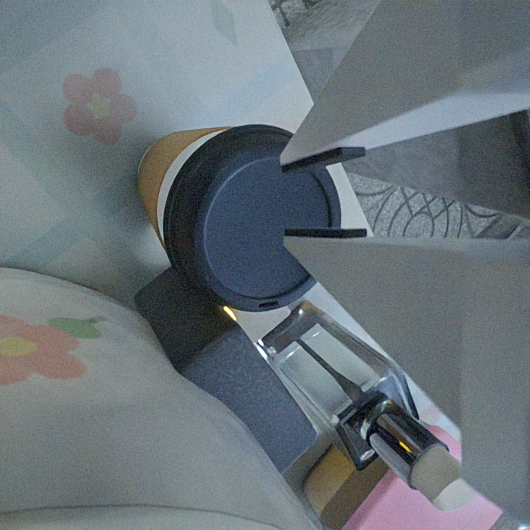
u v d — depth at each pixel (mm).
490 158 726
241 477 118
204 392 161
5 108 197
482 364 50
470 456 53
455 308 57
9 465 83
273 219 153
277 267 159
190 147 160
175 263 152
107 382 123
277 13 1042
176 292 198
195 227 139
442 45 56
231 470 118
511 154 685
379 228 1402
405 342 69
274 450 191
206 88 233
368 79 74
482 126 691
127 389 125
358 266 82
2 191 206
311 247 104
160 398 130
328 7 973
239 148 140
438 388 62
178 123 232
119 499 85
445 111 65
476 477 52
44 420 98
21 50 192
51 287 169
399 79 66
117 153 223
